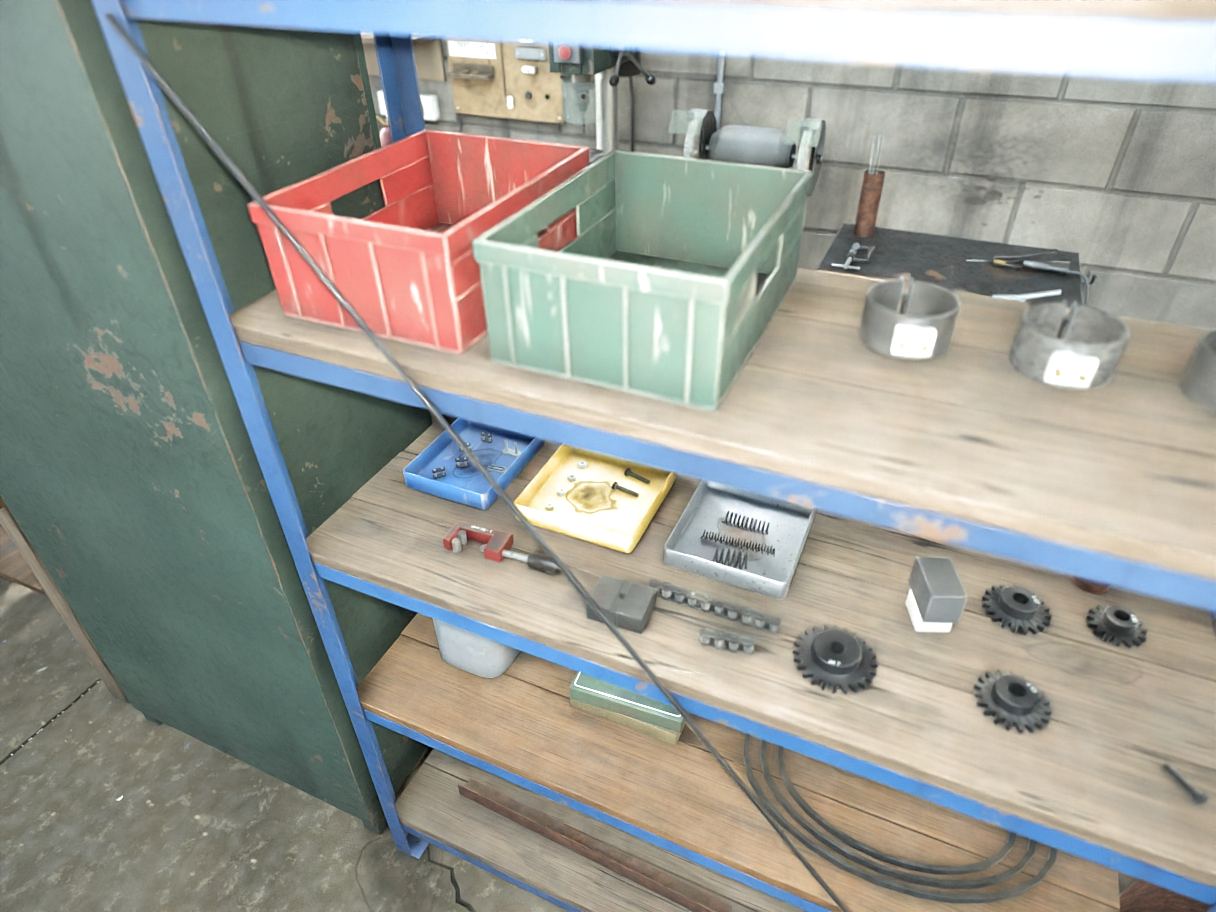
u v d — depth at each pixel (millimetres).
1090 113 2246
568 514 1229
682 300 720
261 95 1009
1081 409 766
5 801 1845
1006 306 950
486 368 853
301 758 1669
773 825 1041
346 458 1336
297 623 1321
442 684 1424
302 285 923
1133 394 786
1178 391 789
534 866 1552
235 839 1760
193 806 1825
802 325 919
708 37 544
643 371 784
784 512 1223
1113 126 2241
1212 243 2298
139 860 1727
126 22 749
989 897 1101
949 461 704
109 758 1930
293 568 1279
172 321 986
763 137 2378
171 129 851
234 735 1767
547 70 2815
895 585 1098
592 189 986
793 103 2561
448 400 861
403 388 882
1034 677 970
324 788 1713
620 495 1264
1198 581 616
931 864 1151
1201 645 1005
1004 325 910
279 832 1771
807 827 1189
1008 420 754
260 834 1768
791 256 952
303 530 1199
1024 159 2378
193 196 894
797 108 2564
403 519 1231
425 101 3089
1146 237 2358
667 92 2710
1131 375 819
